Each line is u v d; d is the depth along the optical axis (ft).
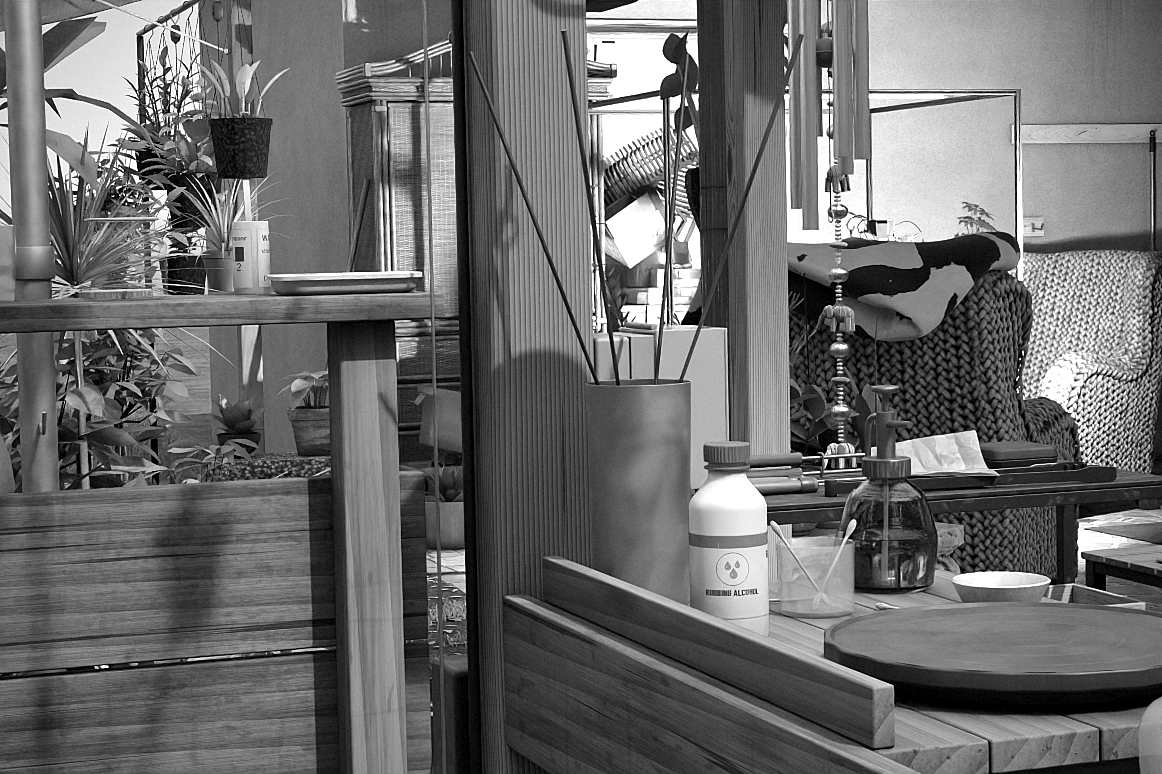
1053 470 10.947
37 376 9.662
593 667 5.206
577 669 5.313
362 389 5.725
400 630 5.794
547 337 5.851
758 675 4.483
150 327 5.456
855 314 19.676
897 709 4.361
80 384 15.767
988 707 4.361
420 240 30.360
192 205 29.756
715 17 15.780
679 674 4.747
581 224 5.868
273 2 35.809
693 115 16.459
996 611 4.973
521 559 5.862
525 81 5.792
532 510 5.864
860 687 4.057
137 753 5.733
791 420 17.490
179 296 5.899
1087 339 30.733
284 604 5.840
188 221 29.794
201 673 5.776
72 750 5.677
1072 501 10.670
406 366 30.396
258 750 5.838
